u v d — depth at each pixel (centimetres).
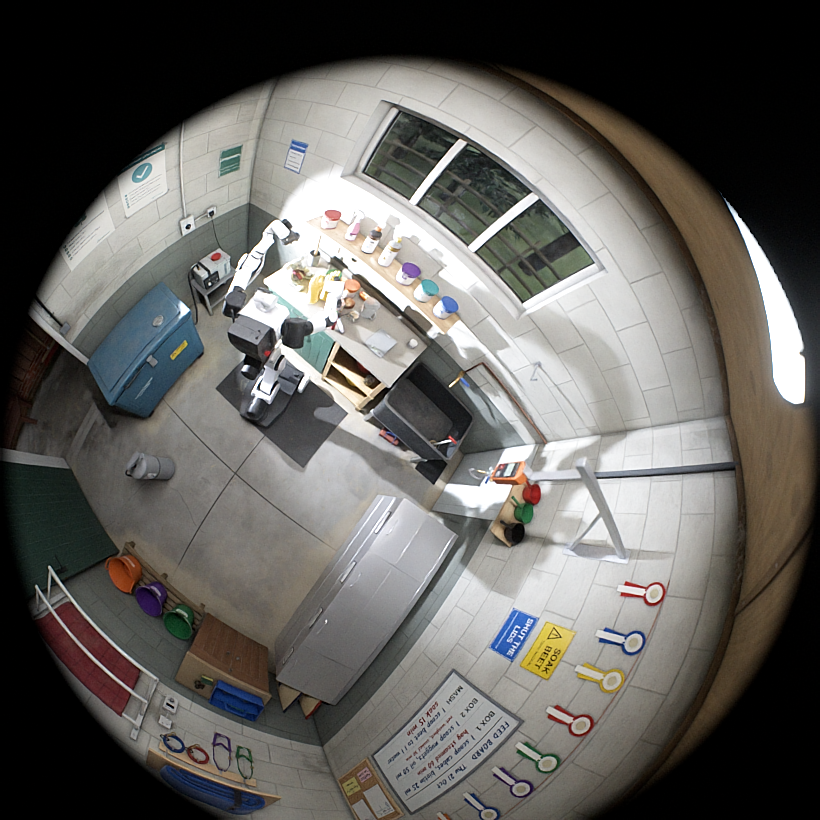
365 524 229.0
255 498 209.5
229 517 195.5
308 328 113.4
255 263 92.8
